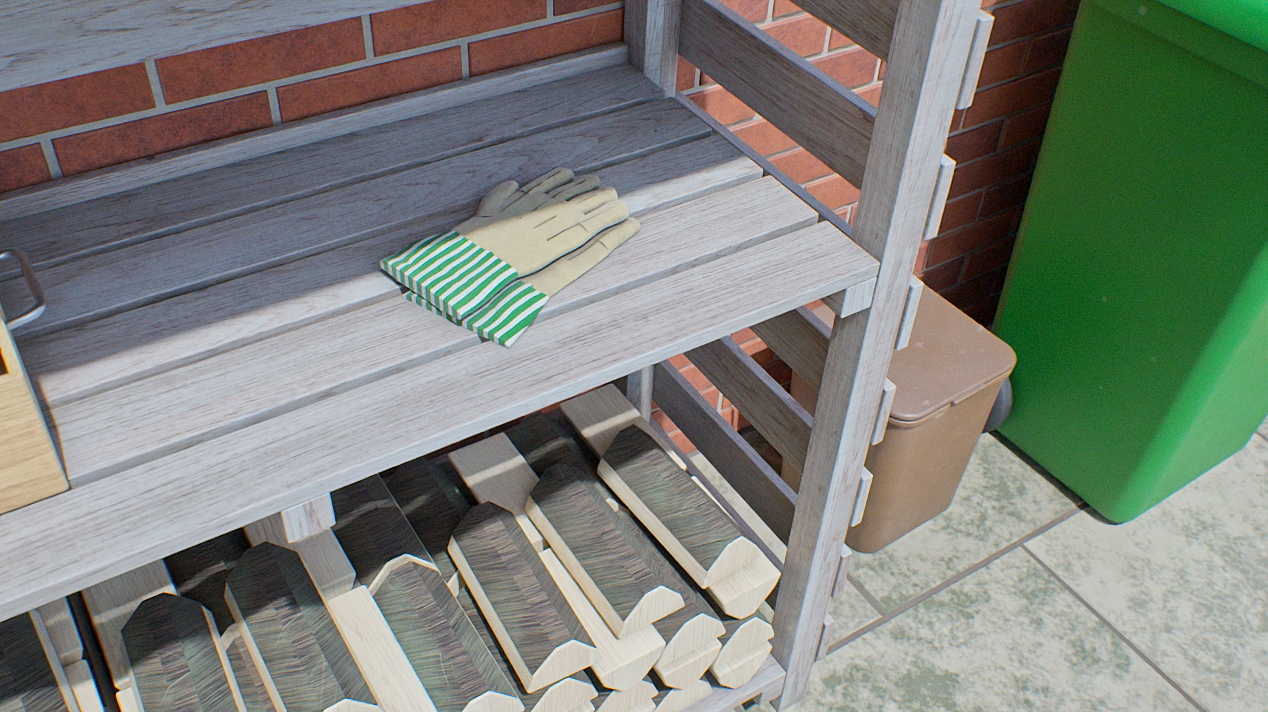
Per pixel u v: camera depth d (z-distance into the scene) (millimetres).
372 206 1195
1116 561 1977
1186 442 1871
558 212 1160
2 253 946
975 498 2067
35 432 847
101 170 1179
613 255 1155
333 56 1263
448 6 1303
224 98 1227
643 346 1055
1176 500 2089
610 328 1072
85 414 955
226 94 1226
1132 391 1856
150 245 1127
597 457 1689
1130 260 1760
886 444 1769
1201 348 1715
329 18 1206
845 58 1715
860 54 1728
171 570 1413
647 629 1441
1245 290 1619
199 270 1102
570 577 1494
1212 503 2088
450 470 1731
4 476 855
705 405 1718
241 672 1283
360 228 1166
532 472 1626
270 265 1124
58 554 849
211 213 1171
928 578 1928
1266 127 1499
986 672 1798
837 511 1441
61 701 1118
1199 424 1847
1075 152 1767
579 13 1413
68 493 892
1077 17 1679
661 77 1458
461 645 1312
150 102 1181
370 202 1200
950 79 1055
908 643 1830
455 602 1399
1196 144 1592
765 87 1322
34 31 1057
